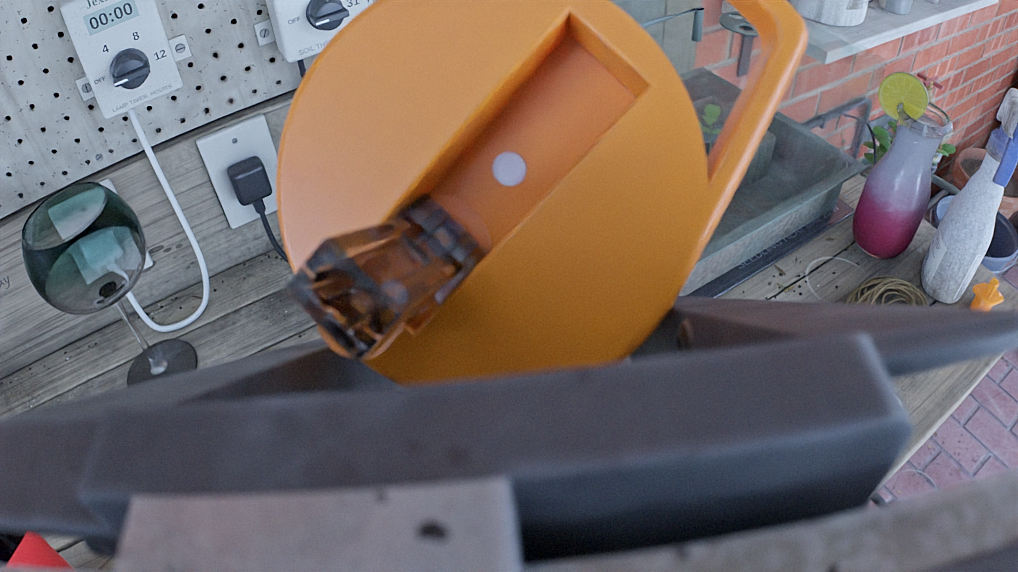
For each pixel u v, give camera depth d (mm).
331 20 524
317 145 93
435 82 87
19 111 464
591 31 82
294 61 555
